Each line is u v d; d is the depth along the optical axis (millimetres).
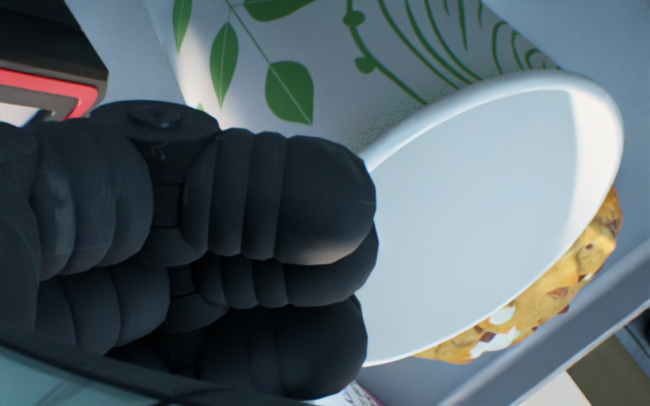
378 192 278
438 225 271
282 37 223
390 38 212
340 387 138
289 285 124
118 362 59
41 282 115
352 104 207
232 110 231
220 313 130
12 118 229
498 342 491
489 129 264
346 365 136
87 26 293
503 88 198
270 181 105
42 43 216
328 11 221
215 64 237
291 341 135
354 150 202
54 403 53
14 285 79
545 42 382
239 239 107
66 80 222
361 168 107
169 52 262
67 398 54
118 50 303
